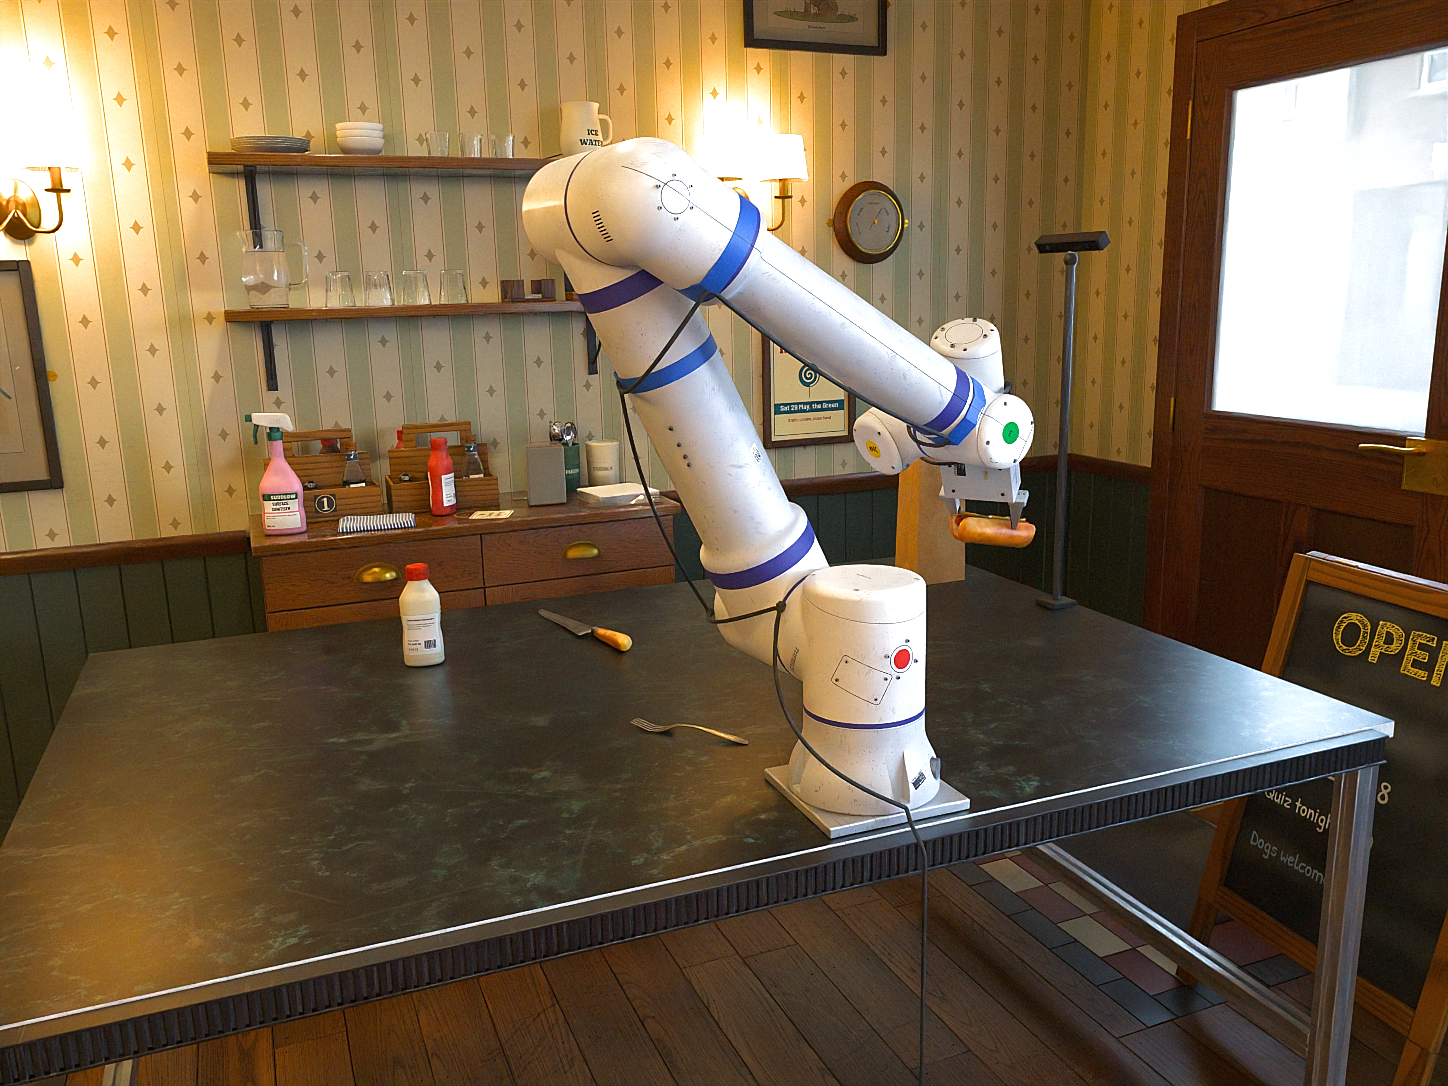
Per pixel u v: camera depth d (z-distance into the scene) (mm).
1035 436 3782
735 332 3302
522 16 2913
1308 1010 2315
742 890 1331
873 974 2471
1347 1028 1863
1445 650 1999
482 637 2283
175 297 2732
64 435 2697
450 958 1215
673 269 1265
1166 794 1555
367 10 2773
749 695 1922
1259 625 3195
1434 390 2641
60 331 2654
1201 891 2404
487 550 2730
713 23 3105
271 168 2633
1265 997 2010
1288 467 3035
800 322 1350
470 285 2990
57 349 2658
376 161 2660
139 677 2089
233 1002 1135
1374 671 2121
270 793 1584
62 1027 1087
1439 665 2005
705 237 1243
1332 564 2224
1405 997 1974
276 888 1328
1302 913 2187
